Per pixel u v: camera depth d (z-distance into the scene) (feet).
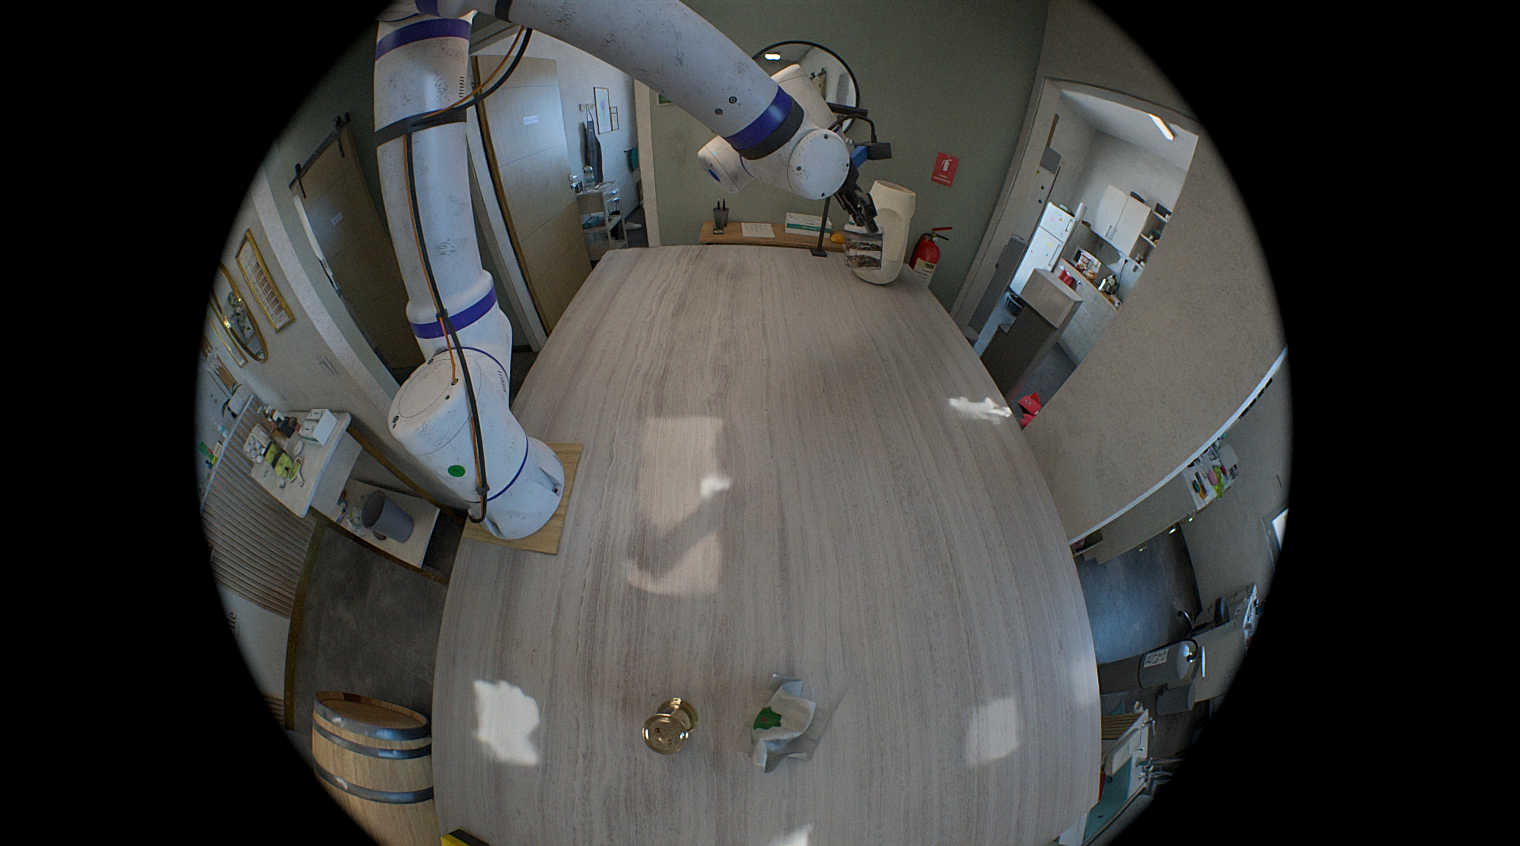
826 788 0.886
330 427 1.857
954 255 4.987
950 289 5.608
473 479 1.142
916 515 1.758
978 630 1.316
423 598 3.384
